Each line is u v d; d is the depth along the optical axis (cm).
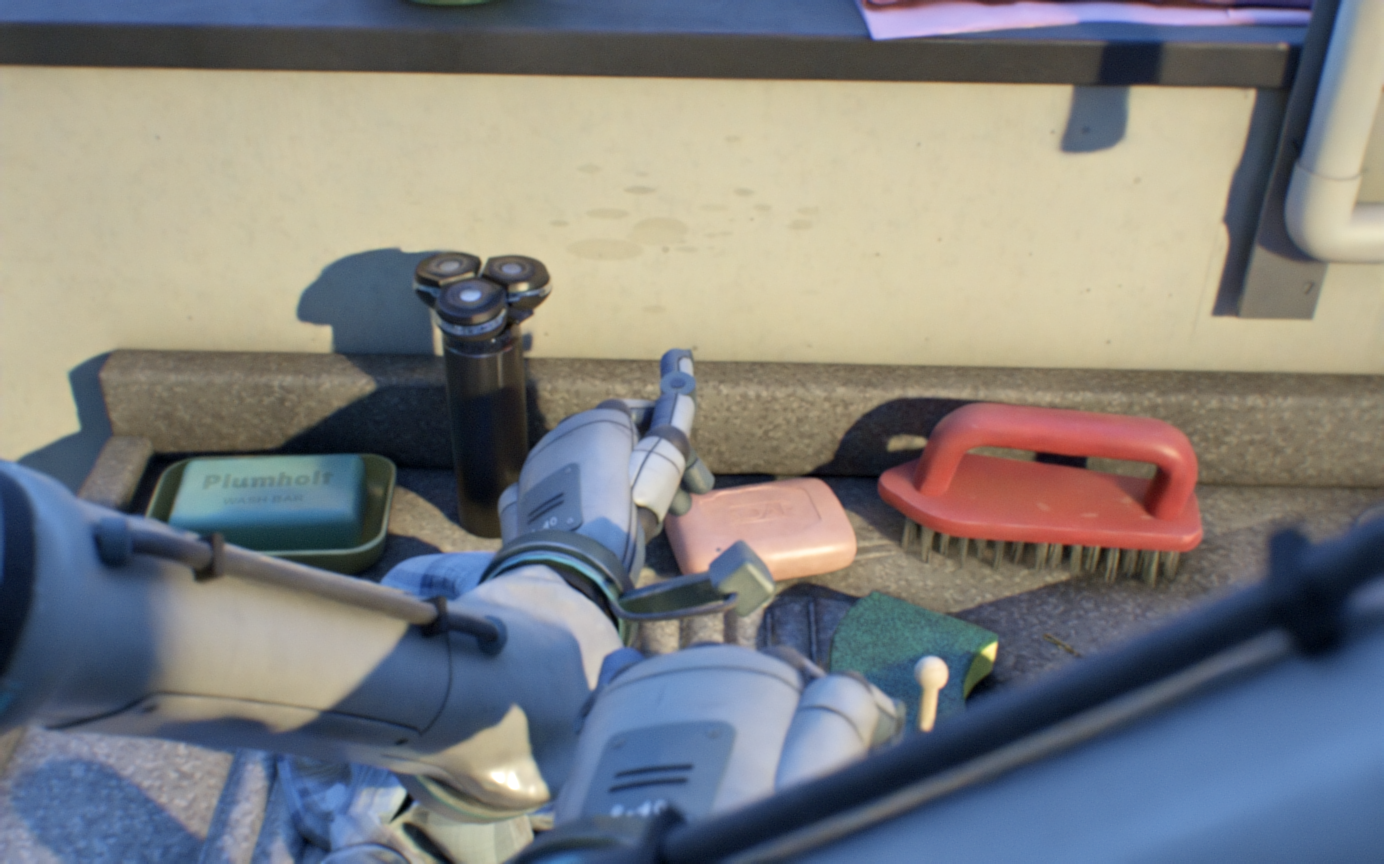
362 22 74.9
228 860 65.3
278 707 43.3
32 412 89.6
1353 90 71.9
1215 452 85.6
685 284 83.7
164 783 68.7
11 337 86.7
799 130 78.4
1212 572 81.1
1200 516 84.9
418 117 78.5
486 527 82.1
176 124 79.0
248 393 84.9
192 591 40.3
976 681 73.7
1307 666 14.9
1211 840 14.4
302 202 81.4
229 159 80.1
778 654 40.9
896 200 80.5
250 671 41.9
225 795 68.5
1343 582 14.6
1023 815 16.6
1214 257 82.0
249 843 66.1
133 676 38.7
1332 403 83.6
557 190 80.7
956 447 78.2
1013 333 85.0
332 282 84.2
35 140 79.7
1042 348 85.5
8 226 82.6
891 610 74.4
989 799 17.3
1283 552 15.1
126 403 85.4
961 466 82.3
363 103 78.1
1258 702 15.1
